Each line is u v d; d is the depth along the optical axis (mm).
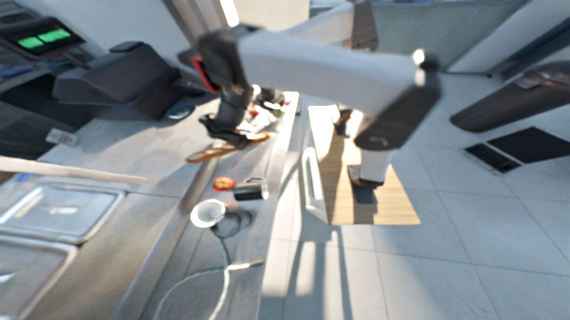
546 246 914
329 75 131
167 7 388
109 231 320
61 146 485
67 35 340
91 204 357
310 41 294
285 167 1344
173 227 344
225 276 294
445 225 1007
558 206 1047
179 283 294
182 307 279
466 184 1174
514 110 1165
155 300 286
